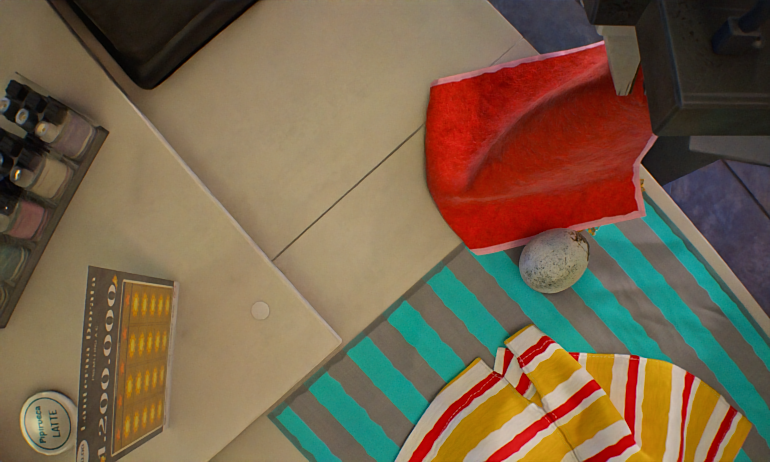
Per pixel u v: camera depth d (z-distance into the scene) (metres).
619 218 0.568
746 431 0.560
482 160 0.536
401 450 0.559
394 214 0.579
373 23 0.592
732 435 0.560
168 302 0.508
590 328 0.571
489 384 0.556
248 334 0.536
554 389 0.552
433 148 0.571
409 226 0.578
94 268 0.349
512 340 0.561
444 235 0.578
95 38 0.591
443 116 0.575
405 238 0.577
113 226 0.542
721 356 0.569
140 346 0.442
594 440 0.533
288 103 0.586
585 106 0.442
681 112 0.269
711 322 0.572
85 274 0.539
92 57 0.554
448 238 0.578
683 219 0.580
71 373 0.532
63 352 0.533
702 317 0.572
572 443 0.547
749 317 0.572
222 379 0.533
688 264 0.576
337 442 0.563
